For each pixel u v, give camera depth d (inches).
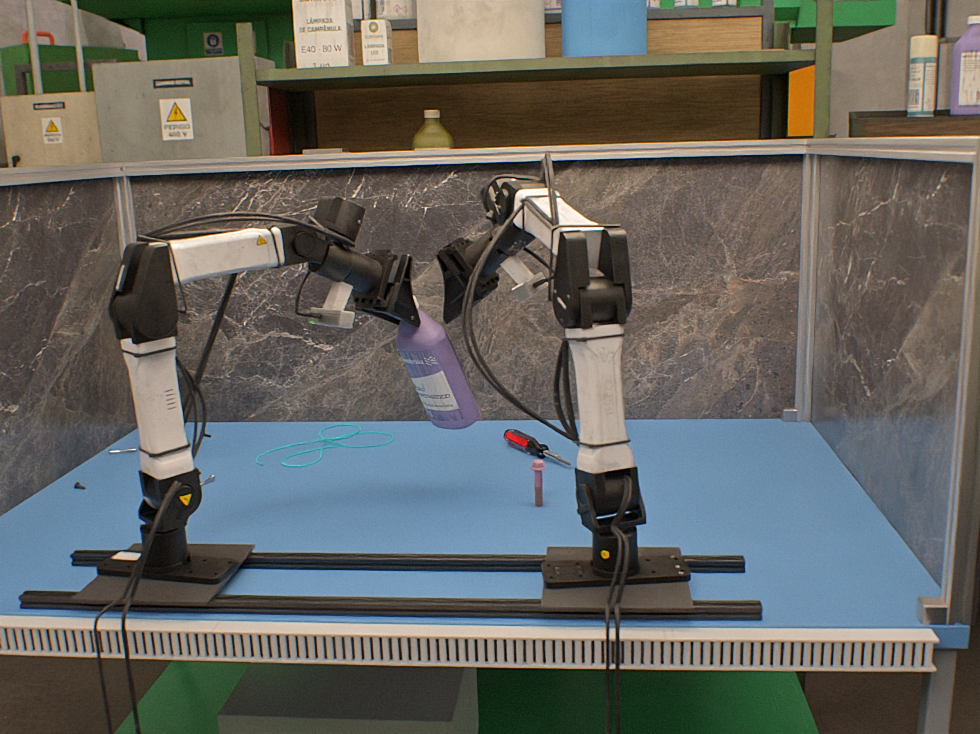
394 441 82.62
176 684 90.42
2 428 68.35
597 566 52.47
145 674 109.68
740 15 96.82
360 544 61.25
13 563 59.79
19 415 70.47
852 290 70.02
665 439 80.61
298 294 60.80
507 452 78.64
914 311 56.50
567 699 86.08
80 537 63.69
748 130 99.54
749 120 99.31
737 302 83.46
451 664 49.97
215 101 183.77
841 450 73.67
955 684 101.87
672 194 81.89
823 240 78.58
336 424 88.33
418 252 84.98
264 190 84.95
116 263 85.52
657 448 78.33
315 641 50.57
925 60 96.27
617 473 52.51
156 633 51.21
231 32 229.43
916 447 56.41
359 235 85.10
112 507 69.05
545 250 83.94
